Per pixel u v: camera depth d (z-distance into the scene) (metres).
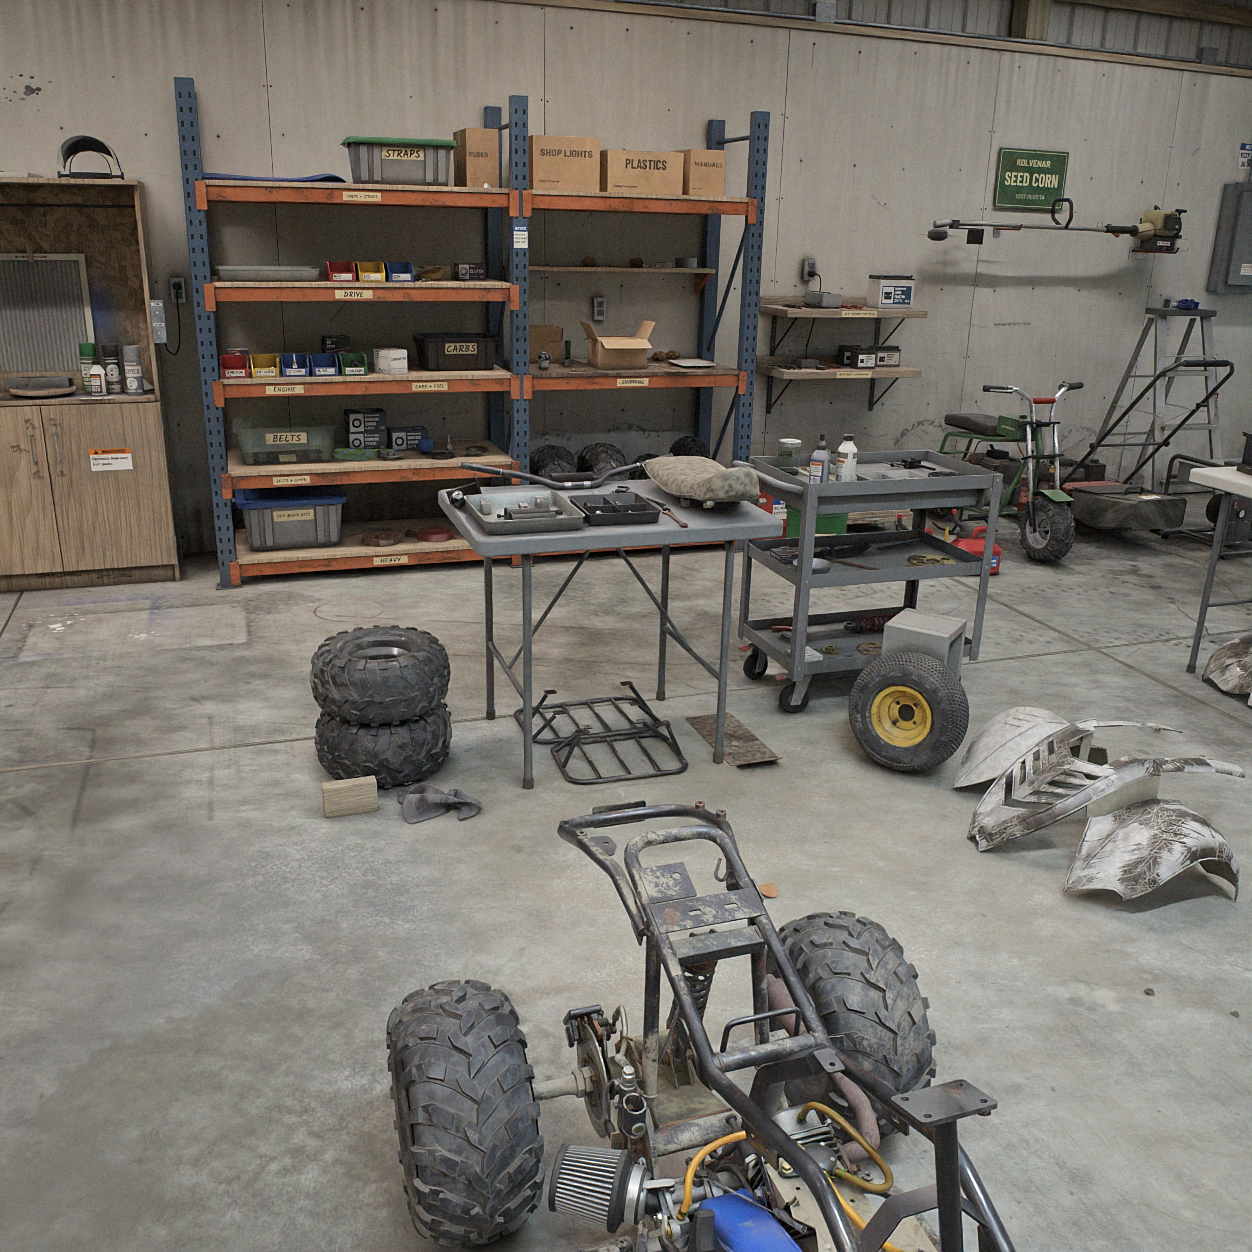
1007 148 5.920
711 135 5.324
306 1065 2.091
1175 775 3.330
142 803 3.013
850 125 5.614
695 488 3.103
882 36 5.504
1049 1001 2.322
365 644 3.208
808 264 5.734
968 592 5.009
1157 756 3.452
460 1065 1.600
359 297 4.594
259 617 4.454
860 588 5.023
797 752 3.420
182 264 4.843
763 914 1.583
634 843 1.656
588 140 4.757
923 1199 1.090
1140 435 6.853
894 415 6.242
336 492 5.013
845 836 2.949
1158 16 6.174
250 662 3.999
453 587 4.885
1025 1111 2.023
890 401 6.205
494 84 5.014
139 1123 1.939
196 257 4.341
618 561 5.330
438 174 4.632
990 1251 1.110
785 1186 1.278
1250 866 2.845
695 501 3.290
